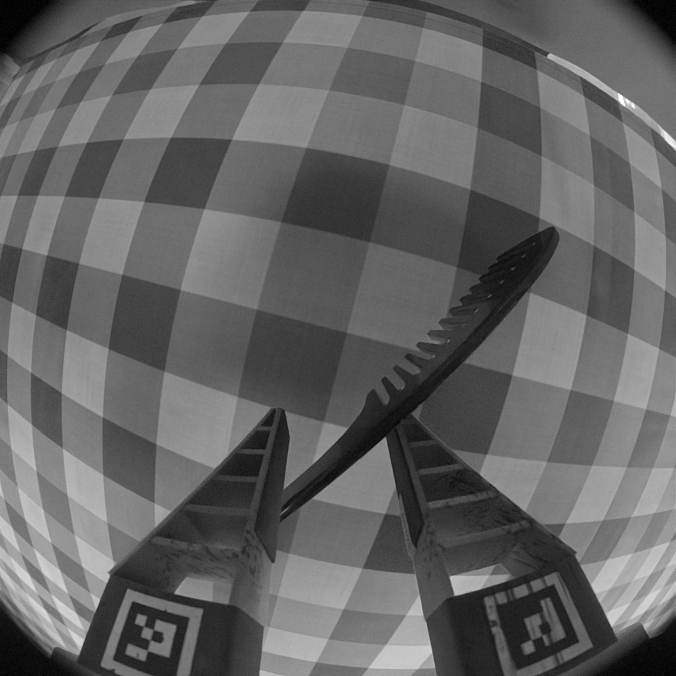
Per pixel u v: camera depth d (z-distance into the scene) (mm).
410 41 117
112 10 111
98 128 121
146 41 119
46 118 122
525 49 115
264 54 118
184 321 121
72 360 123
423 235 119
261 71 119
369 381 120
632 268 117
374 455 120
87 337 122
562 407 119
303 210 119
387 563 121
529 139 117
